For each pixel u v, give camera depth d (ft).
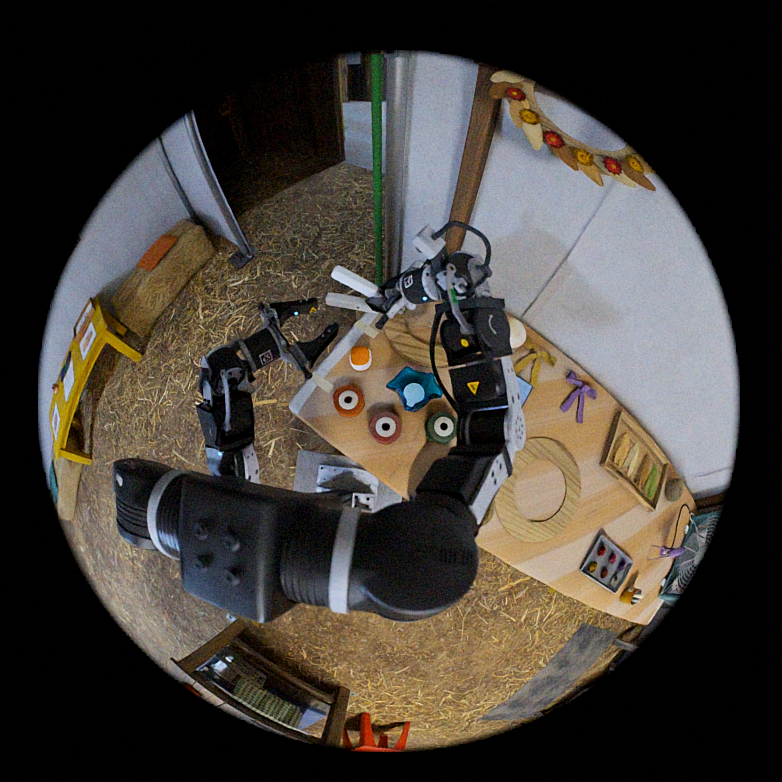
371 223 6.084
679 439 2.066
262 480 4.497
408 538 0.694
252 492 0.649
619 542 1.997
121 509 0.619
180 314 5.411
